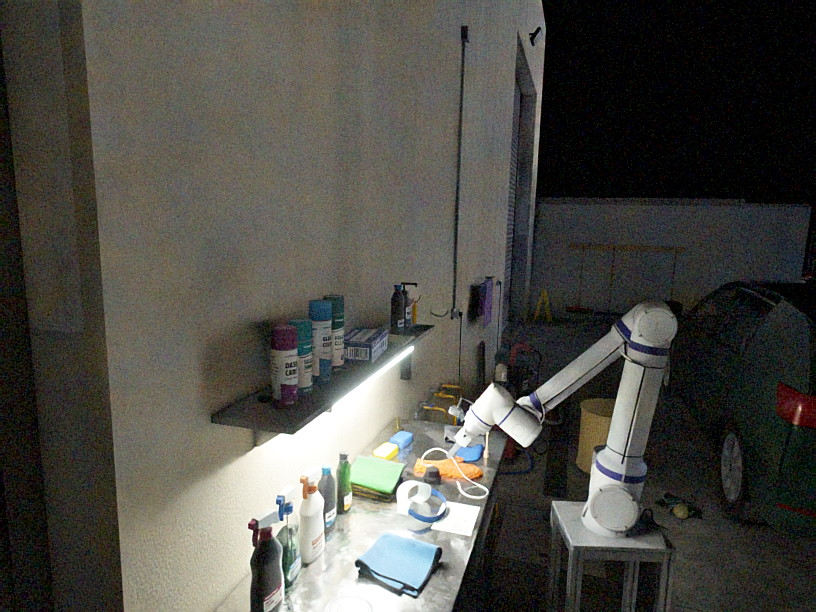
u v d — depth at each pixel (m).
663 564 1.908
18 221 0.996
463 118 3.750
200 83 1.175
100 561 1.071
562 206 10.376
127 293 1.022
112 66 0.956
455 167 3.618
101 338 0.986
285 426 1.230
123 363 1.024
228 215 1.300
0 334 0.979
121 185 0.991
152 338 1.091
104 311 0.974
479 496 1.936
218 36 1.221
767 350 3.233
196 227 1.194
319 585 1.450
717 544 3.210
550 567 2.206
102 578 1.076
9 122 0.969
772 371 3.086
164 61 1.071
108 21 0.942
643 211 9.976
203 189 1.207
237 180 1.324
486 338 5.542
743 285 4.198
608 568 2.960
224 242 1.292
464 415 1.988
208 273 1.243
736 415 3.374
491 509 2.249
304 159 1.637
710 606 2.688
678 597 2.746
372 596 1.413
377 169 2.231
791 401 2.839
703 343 4.447
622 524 1.759
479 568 2.615
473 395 4.999
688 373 4.719
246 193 1.364
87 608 1.101
